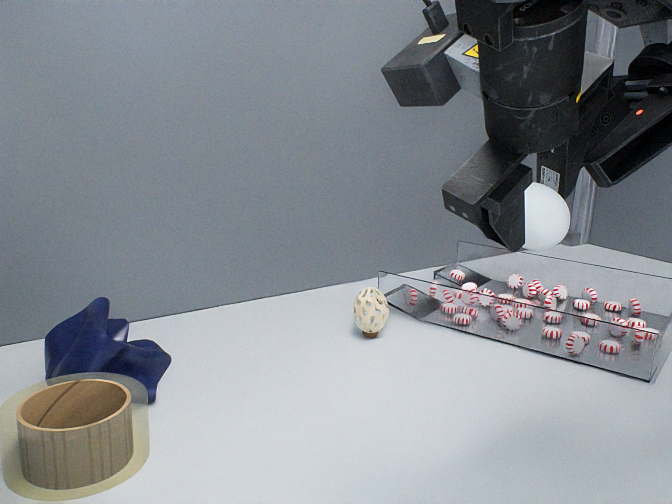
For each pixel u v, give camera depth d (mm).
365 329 731
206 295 819
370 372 648
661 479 479
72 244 703
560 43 312
